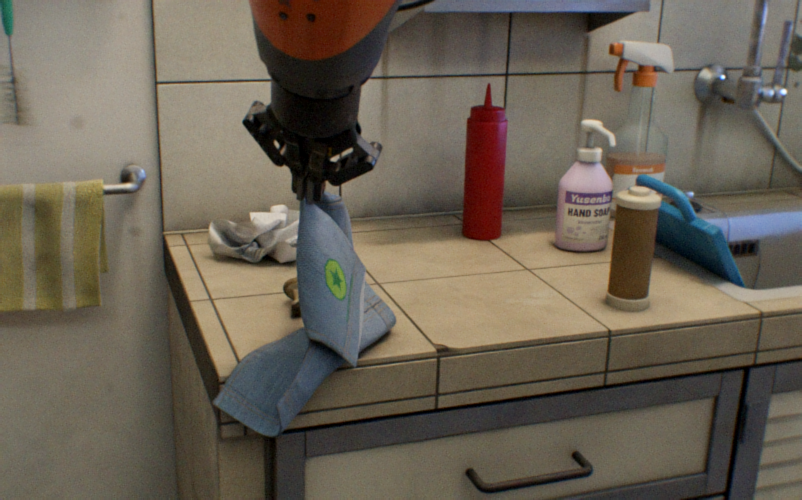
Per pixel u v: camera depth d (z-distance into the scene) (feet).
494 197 4.354
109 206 4.278
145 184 4.299
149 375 4.584
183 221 4.381
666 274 4.058
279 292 3.744
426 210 4.756
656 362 3.599
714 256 3.972
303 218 3.020
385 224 4.605
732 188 5.315
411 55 4.485
